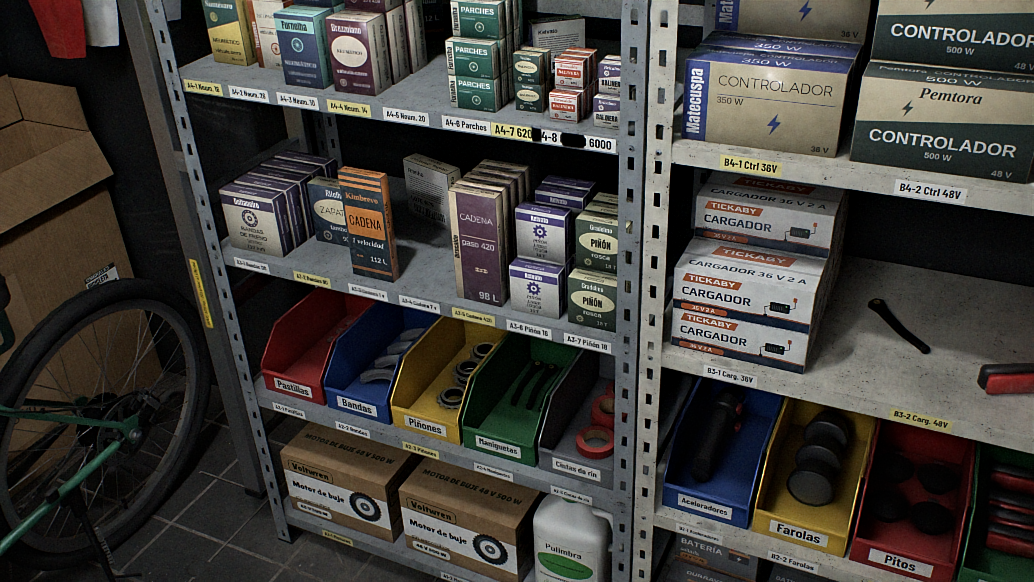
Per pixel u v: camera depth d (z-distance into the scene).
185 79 1.579
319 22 1.447
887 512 1.550
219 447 2.463
